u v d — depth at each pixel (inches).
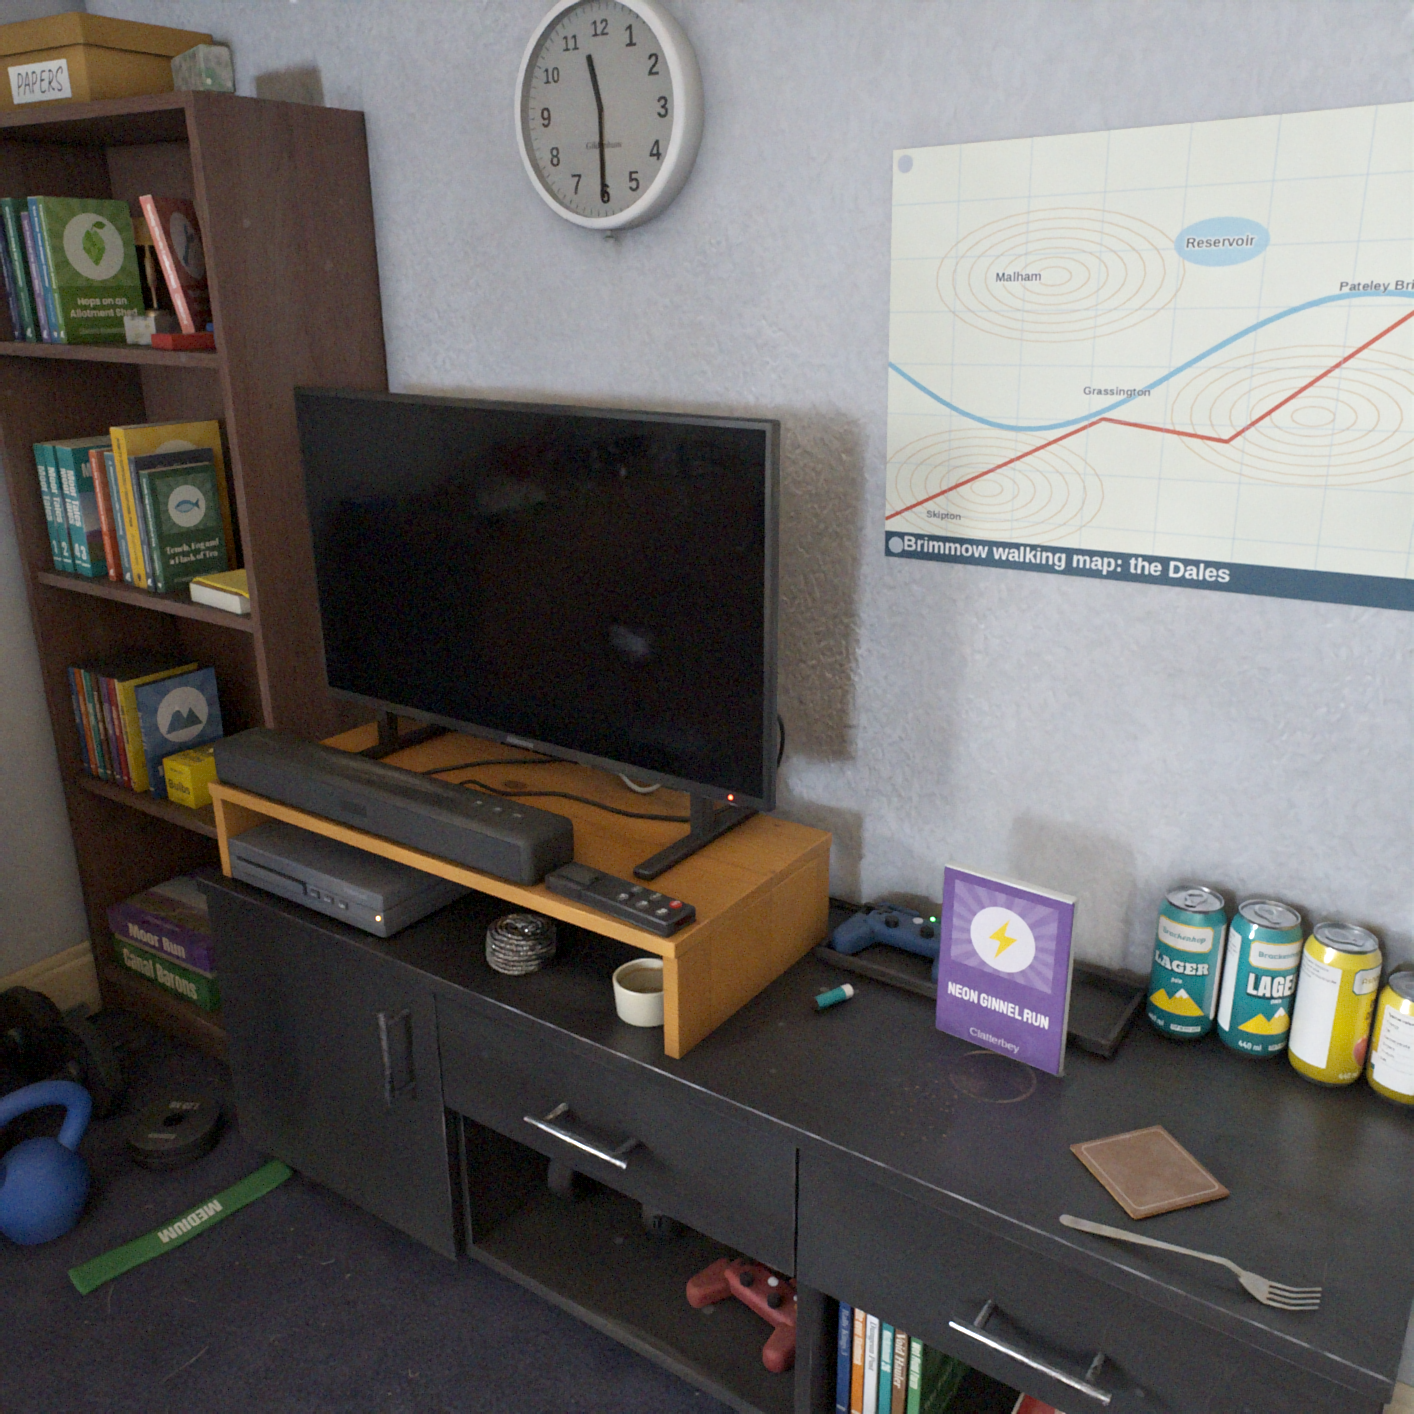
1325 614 46.68
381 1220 69.62
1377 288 42.98
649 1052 50.57
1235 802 50.42
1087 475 50.19
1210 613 49.00
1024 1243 41.63
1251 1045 49.57
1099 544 50.66
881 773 59.53
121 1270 66.06
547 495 55.67
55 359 78.29
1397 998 46.30
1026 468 51.52
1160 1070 49.33
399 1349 61.36
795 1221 47.89
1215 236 45.34
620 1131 52.15
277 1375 60.02
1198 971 49.85
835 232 53.57
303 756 60.88
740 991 53.25
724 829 57.40
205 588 70.91
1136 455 48.91
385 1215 64.28
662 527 52.53
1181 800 51.65
